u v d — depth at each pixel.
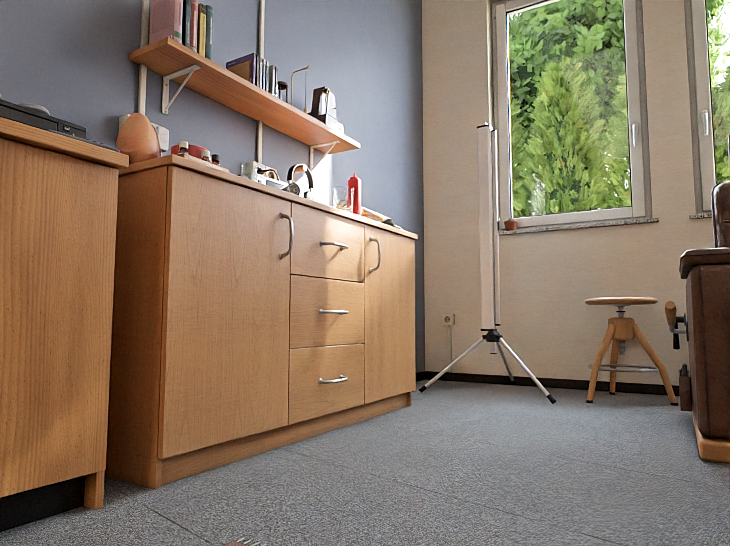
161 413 1.216
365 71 2.933
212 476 1.307
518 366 3.134
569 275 3.022
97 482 1.085
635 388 2.793
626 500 1.137
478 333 3.279
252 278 1.486
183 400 1.261
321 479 1.283
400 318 2.277
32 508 1.012
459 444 1.645
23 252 0.962
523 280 3.157
